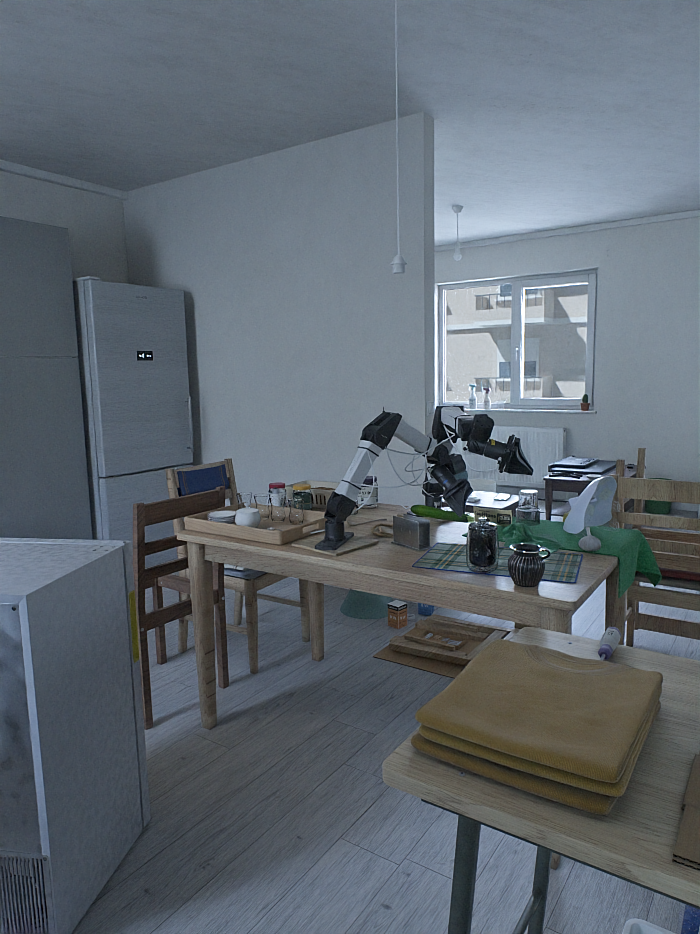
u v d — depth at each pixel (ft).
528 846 5.929
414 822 6.276
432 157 11.269
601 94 10.382
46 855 4.781
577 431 21.006
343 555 6.561
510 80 9.807
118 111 10.640
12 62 8.919
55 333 12.067
